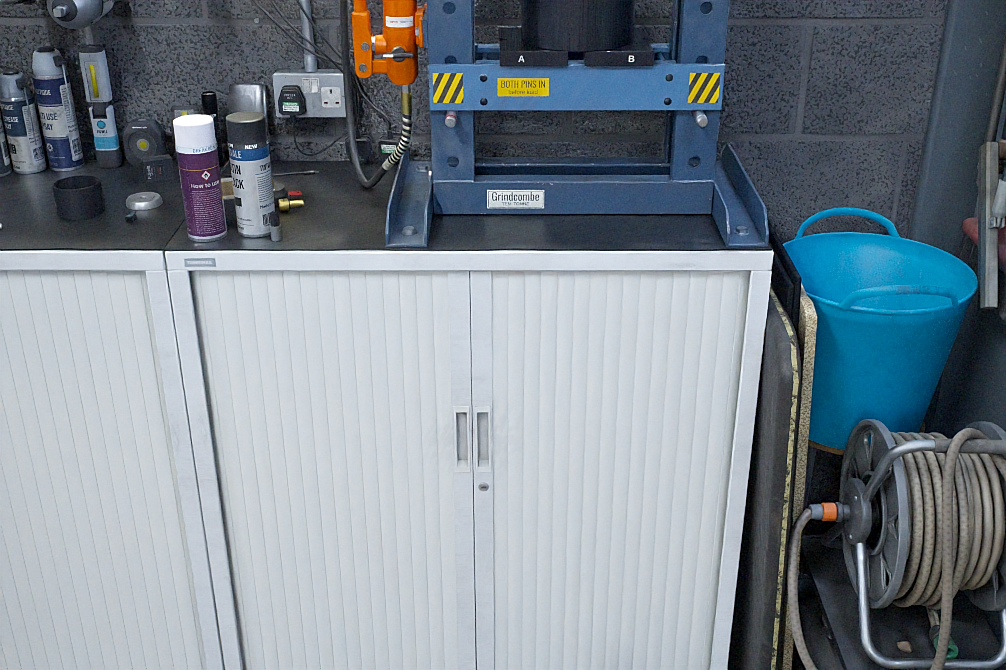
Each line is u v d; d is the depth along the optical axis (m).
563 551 2.164
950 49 2.195
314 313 1.941
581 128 2.286
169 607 2.226
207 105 2.194
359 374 1.994
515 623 2.241
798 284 1.907
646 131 2.289
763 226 1.889
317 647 2.272
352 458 2.071
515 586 2.200
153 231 1.946
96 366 1.988
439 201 2.001
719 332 1.956
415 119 2.280
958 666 1.960
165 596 2.214
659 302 1.929
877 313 2.003
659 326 1.949
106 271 1.911
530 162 2.083
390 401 2.019
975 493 1.910
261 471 2.084
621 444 2.056
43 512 2.128
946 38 2.193
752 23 2.197
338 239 1.913
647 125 2.283
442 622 2.243
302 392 2.010
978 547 1.903
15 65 2.234
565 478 2.090
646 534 2.144
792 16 2.186
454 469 2.077
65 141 2.206
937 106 2.248
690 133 1.948
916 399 2.138
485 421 2.046
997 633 2.235
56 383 2.003
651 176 2.012
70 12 1.989
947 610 1.867
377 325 1.950
